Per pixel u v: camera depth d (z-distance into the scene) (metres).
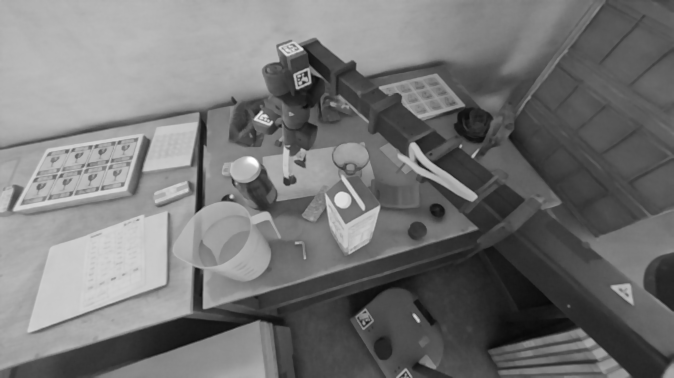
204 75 0.883
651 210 0.624
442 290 1.289
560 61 0.746
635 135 0.626
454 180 0.265
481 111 0.847
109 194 0.742
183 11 0.716
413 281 1.315
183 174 0.807
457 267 1.350
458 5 0.926
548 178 0.870
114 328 0.575
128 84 0.838
